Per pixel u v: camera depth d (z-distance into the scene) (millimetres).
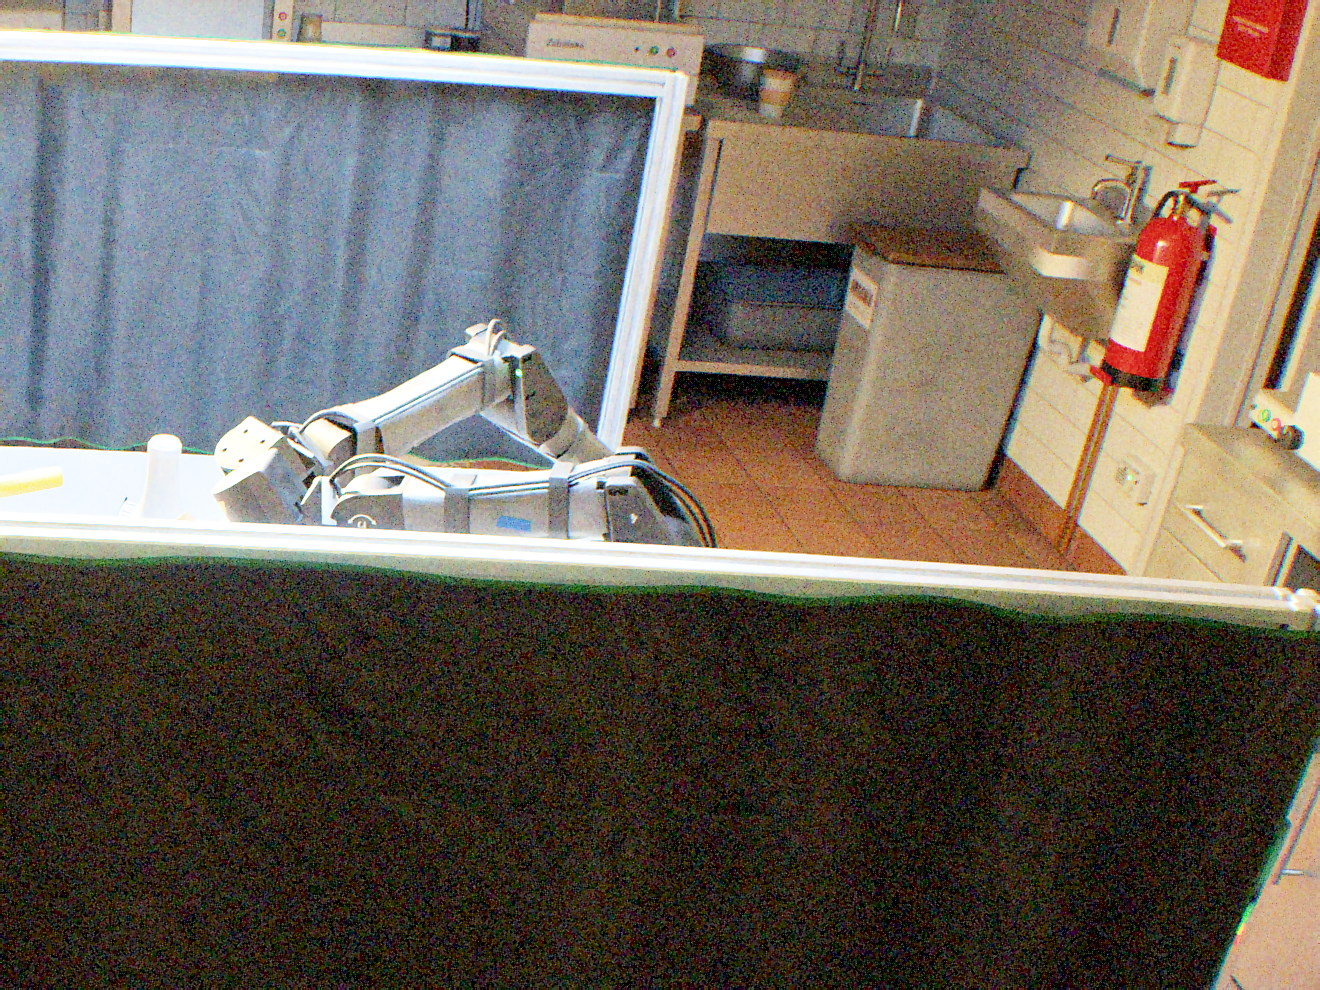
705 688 991
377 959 1104
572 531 1472
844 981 1108
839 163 4474
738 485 4580
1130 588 988
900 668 985
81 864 1061
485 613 963
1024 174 4483
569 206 2364
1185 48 3582
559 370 2479
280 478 1572
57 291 2447
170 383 2526
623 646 972
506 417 1893
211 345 2483
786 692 982
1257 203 3478
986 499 4591
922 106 4933
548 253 2398
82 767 1025
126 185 2367
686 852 1050
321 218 2388
